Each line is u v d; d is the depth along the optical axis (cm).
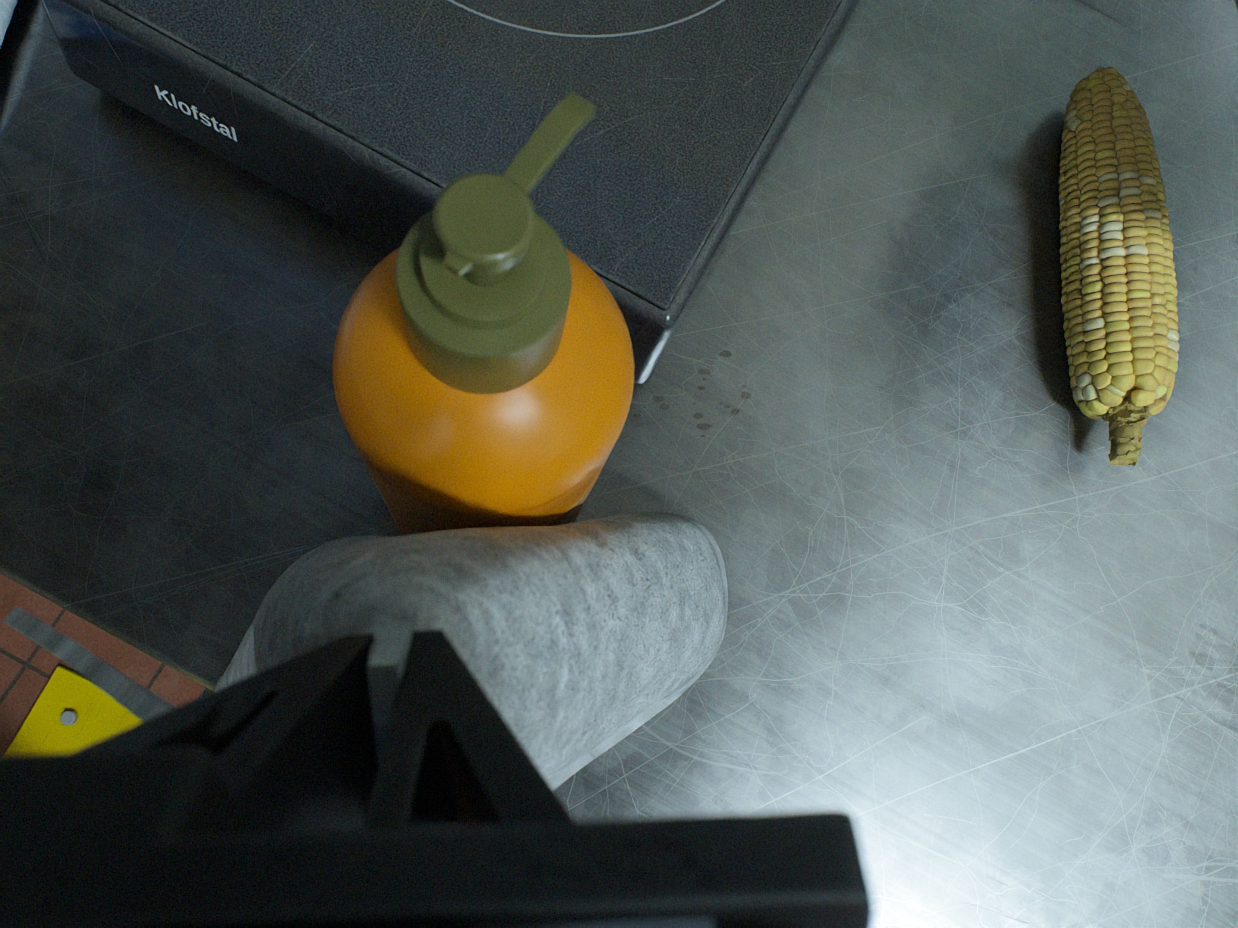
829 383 41.7
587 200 35.1
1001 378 42.8
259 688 11.0
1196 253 45.6
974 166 45.2
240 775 8.7
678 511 39.5
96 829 7.5
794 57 37.6
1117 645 40.5
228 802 8.3
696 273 35.5
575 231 34.7
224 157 39.1
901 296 43.1
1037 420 42.5
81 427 37.3
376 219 37.7
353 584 15.8
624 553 25.9
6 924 6.9
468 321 18.0
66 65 40.6
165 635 35.9
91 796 7.7
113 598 36.0
